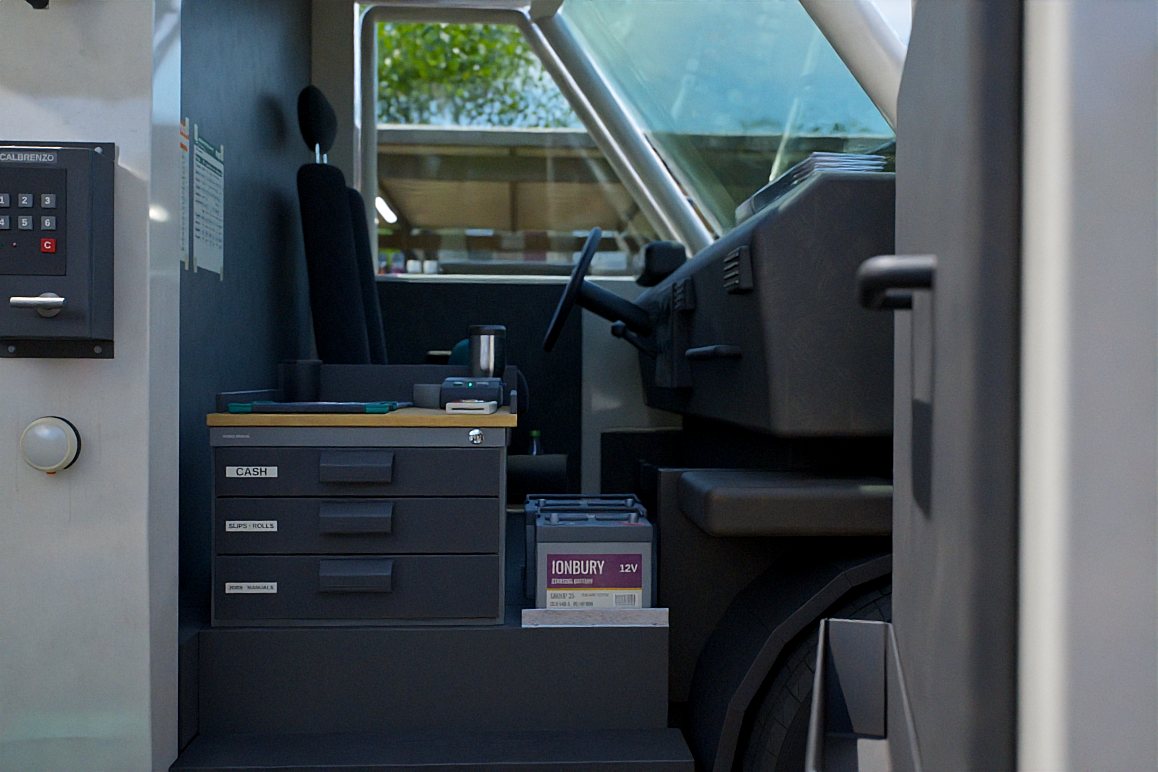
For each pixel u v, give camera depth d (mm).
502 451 1780
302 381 2221
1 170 1386
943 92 597
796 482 1693
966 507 479
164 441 1559
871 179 1712
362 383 2263
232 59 2428
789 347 1704
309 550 1747
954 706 514
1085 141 412
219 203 2326
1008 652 471
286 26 2996
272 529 1742
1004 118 470
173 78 1590
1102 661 411
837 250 1708
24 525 1481
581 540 1792
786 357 1704
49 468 1449
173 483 1602
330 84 3376
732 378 1973
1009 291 470
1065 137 415
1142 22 406
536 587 1802
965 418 481
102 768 1507
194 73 2141
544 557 1791
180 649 1652
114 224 1486
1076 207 413
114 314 1486
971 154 476
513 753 1652
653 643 1776
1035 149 447
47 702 1497
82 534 1486
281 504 1743
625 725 1774
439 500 1758
